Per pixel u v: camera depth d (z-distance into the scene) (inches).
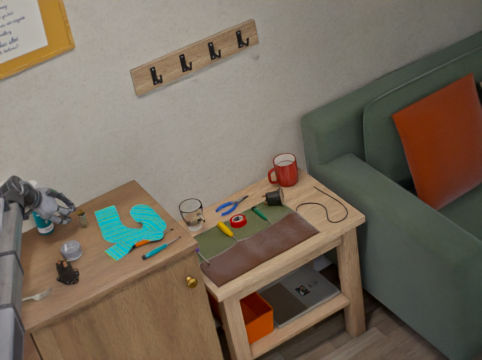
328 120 122.40
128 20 105.72
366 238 120.97
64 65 103.74
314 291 127.10
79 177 111.59
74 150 109.52
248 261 112.63
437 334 114.49
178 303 105.78
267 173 128.16
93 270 101.49
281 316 123.83
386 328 129.49
